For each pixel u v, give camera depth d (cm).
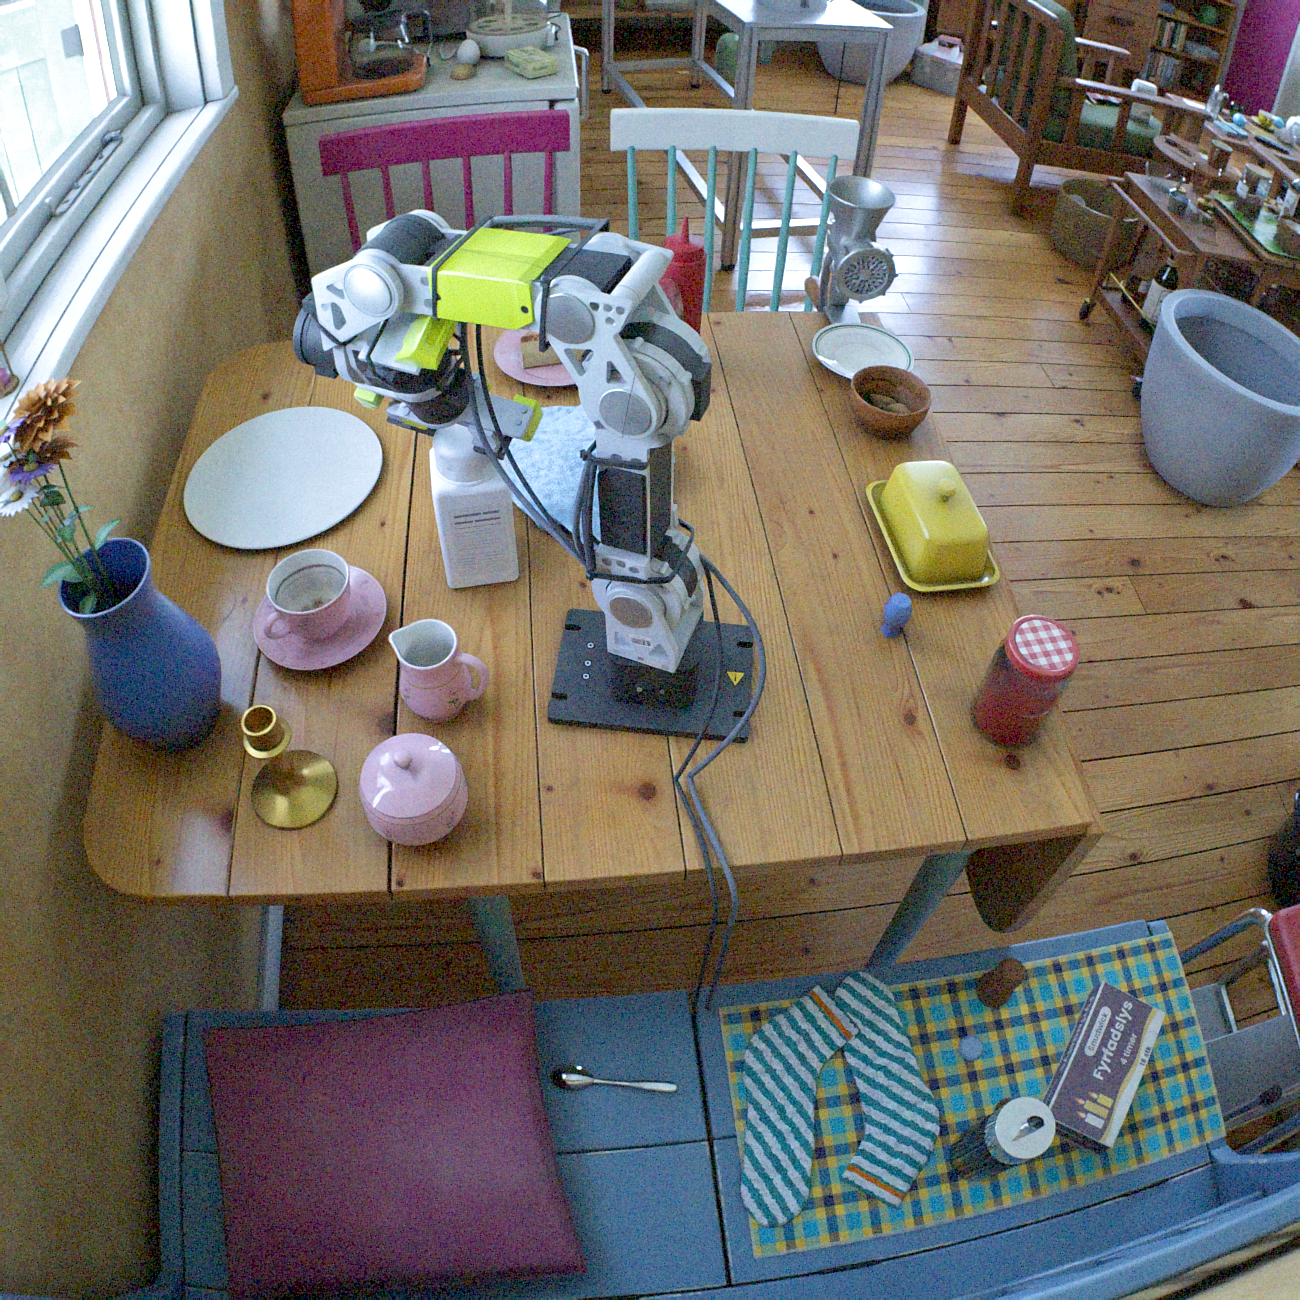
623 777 85.0
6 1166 58.8
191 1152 87.1
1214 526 217.8
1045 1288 50.6
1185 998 101.0
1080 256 291.5
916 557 98.5
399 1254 75.8
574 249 60.0
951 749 87.8
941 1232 85.8
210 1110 90.3
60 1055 73.9
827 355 122.8
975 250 293.0
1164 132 283.9
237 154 139.2
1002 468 225.1
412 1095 84.5
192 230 121.8
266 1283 73.9
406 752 74.7
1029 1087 95.3
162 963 102.9
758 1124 92.5
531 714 88.6
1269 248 208.7
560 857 80.1
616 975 148.4
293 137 156.6
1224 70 430.9
